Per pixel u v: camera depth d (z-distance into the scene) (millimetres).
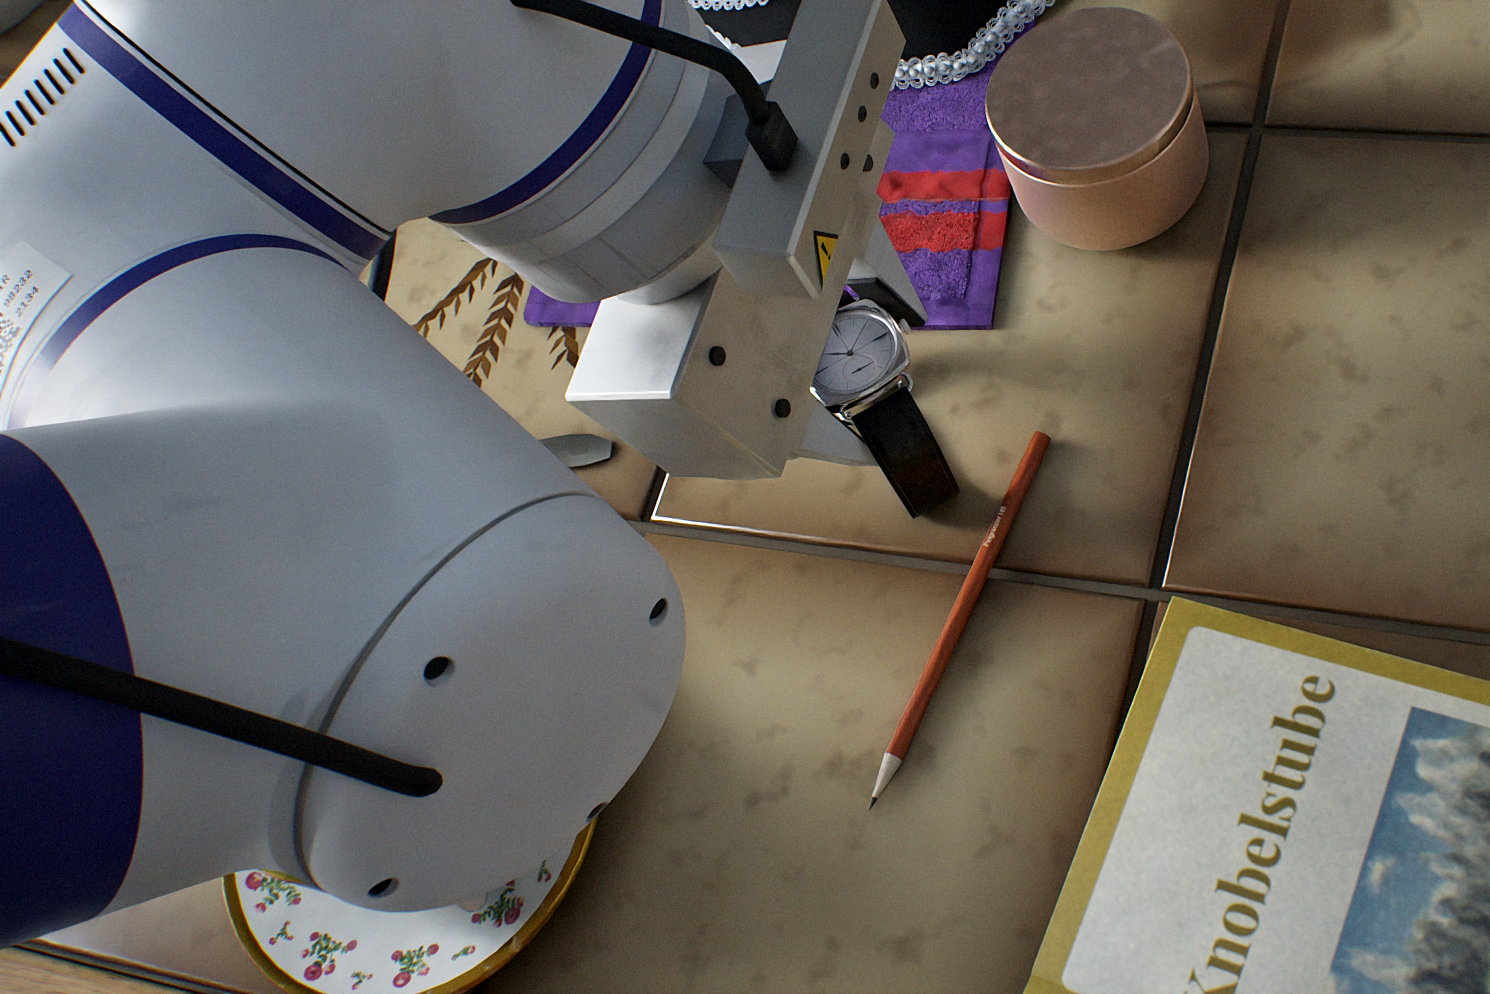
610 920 665
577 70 523
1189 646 648
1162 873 611
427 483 404
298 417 410
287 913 683
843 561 712
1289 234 732
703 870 665
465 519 397
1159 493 691
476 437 423
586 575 402
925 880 641
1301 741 621
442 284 837
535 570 393
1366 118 750
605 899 669
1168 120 699
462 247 845
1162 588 673
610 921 664
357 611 382
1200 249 740
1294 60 774
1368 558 657
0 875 342
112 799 353
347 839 391
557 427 780
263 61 480
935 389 740
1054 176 706
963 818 649
